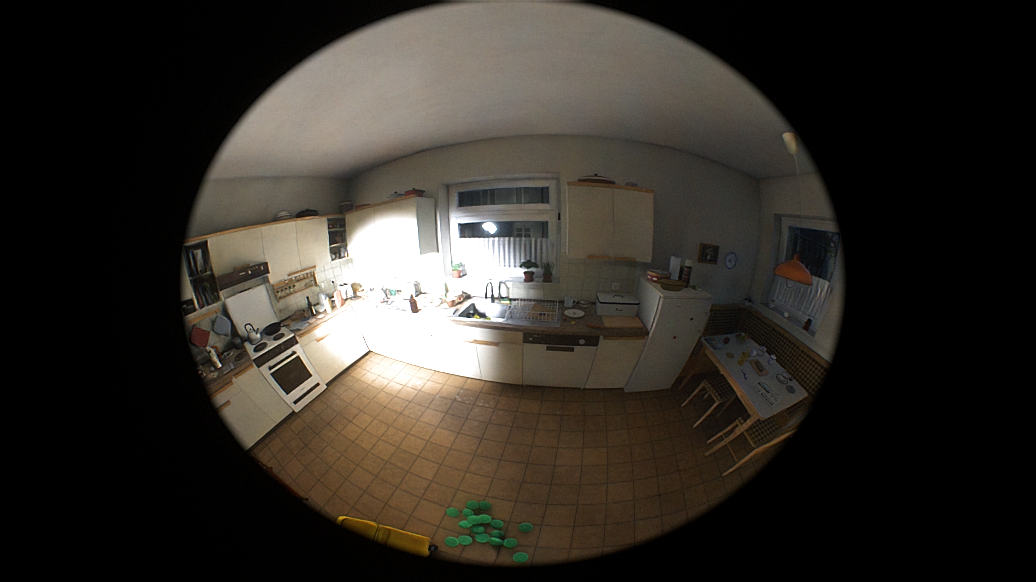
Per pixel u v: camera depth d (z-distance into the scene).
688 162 1.303
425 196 2.022
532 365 1.757
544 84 0.702
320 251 1.728
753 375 0.664
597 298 1.838
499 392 1.868
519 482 0.809
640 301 1.745
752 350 0.917
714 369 1.530
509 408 1.642
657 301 1.375
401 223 1.828
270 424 0.519
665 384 1.523
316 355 1.426
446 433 1.283
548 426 1.394
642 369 1.513
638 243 1.473
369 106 0.661
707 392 1.296
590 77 0.561
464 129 1.397
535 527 0.382
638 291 1.821
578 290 2.045
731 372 0.809
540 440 1.239
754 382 0.601
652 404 1.423
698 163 1.265
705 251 1.562
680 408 1.242
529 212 2.077
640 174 1.519
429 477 0.779
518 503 0.607
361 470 0.646
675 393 1.469
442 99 0.823
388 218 1.839
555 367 1.718
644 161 1.454
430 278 2.344
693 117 0.625
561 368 1.710
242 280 0.691
